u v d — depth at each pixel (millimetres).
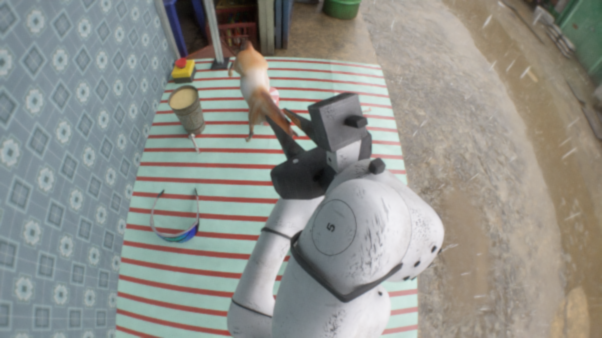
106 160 544
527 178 1670
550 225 1485
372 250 155
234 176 714
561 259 1349
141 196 678
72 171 415
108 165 554
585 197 1622
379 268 157
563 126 2042
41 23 249
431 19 2586
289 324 181
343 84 872
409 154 1694
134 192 682
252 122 441
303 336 171
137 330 521
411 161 1671
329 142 224
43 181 328
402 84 1975
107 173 551
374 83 884
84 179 458
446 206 1541
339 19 2334
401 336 544
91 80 443
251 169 724
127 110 622
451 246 1428
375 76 900
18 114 251
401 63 2095
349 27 2276
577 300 1165
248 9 1966
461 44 2406
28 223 284
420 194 1572
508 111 1992
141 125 712
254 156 741
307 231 191
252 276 345
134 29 571
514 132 1877
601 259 1307
